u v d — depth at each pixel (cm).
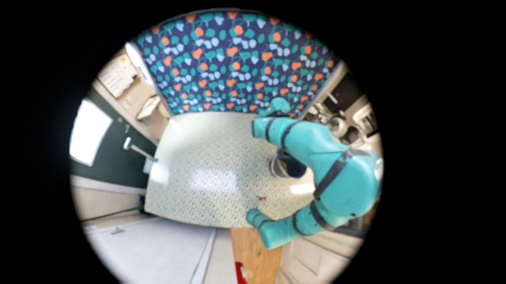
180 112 102.2
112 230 32.9
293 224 23.0
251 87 69.4
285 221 31.8
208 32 24.2
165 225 84.5
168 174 78.3
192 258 39.9
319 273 30.5
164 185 74.8
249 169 79.9
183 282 20.1
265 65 46.1
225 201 71.1
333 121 185.2
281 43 25.6
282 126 20.9
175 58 39.6
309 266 47.5
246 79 61.9
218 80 64.6
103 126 41.8
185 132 94.2
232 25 19.6
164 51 31.2
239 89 73.1
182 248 49.0
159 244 45.6
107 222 37.5
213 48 36.3
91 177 32.8
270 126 26.3
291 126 17.7
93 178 34.9
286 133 18.8
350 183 5.1
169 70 48.6
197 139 90.6
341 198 6.2
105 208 43.3
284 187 74.0
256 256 107.5
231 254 47.7
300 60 32.3
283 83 57.7
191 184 75.6
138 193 96.1
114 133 56.9
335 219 9.7
